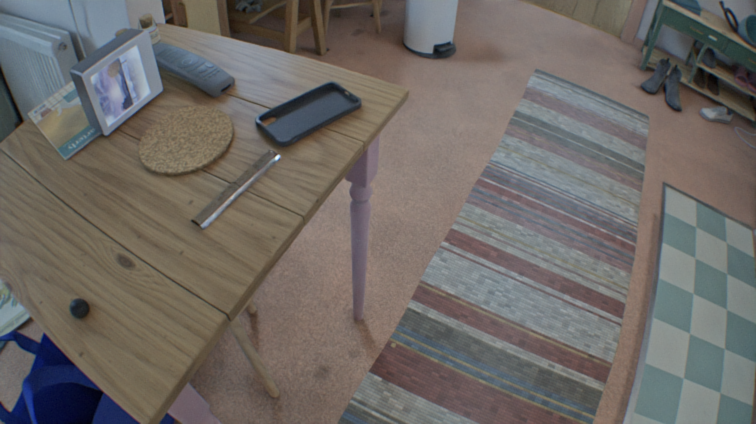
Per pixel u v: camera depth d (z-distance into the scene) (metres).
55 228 0.534
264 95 0.743
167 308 0.479
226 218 0.570
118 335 0.448
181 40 0.870
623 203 1.699
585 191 1.726
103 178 0.602
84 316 0.452
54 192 0.578
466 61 2.294
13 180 0.587
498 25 2.625
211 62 0.765
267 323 1.294
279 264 1.431
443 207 1.629
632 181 1.789
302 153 0.655
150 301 0.482
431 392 1.186
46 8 1.011
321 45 2.189
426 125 1.920
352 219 0.974
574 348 1.285
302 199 0.599
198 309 0.483
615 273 1.474
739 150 2.062
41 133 0.665
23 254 0.499
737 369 1.214
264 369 1.038
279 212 0.582
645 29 2.582
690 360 1.249
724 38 2.029
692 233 1.621
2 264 0.483
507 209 1.636
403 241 1.522
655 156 1.926
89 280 0.489
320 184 0.618
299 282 1.394
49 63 1.001
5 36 1.069
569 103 2.121
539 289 1.421
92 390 0.989
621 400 1.172
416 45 2.275
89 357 0.424
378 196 1.643
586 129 1.994
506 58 2.356
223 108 0.717
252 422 1.094
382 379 1.204
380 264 1.457
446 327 1.320
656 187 1.785
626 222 1.633
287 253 1.460
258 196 0.601
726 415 1.104
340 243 1.500
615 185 1.763
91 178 0.600
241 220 0.570
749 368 1.212
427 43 2.246
